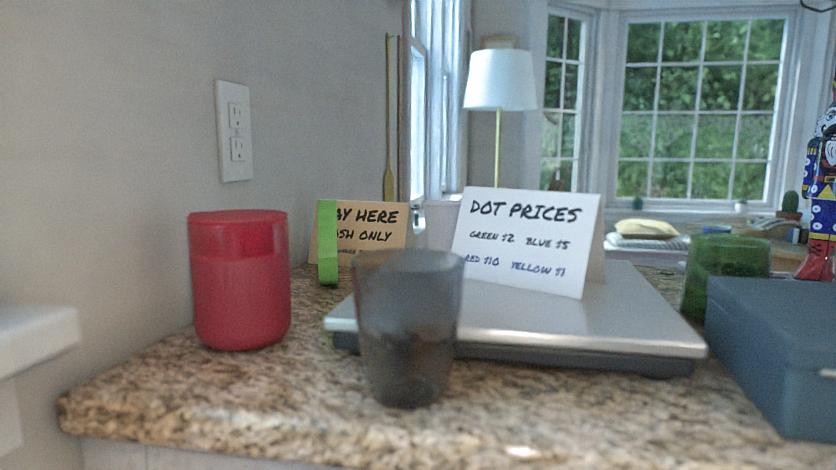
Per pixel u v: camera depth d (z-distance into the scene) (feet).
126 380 1.390
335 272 2.219
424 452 1.141
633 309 1.595
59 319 1.125
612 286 1.856
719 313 1.540
